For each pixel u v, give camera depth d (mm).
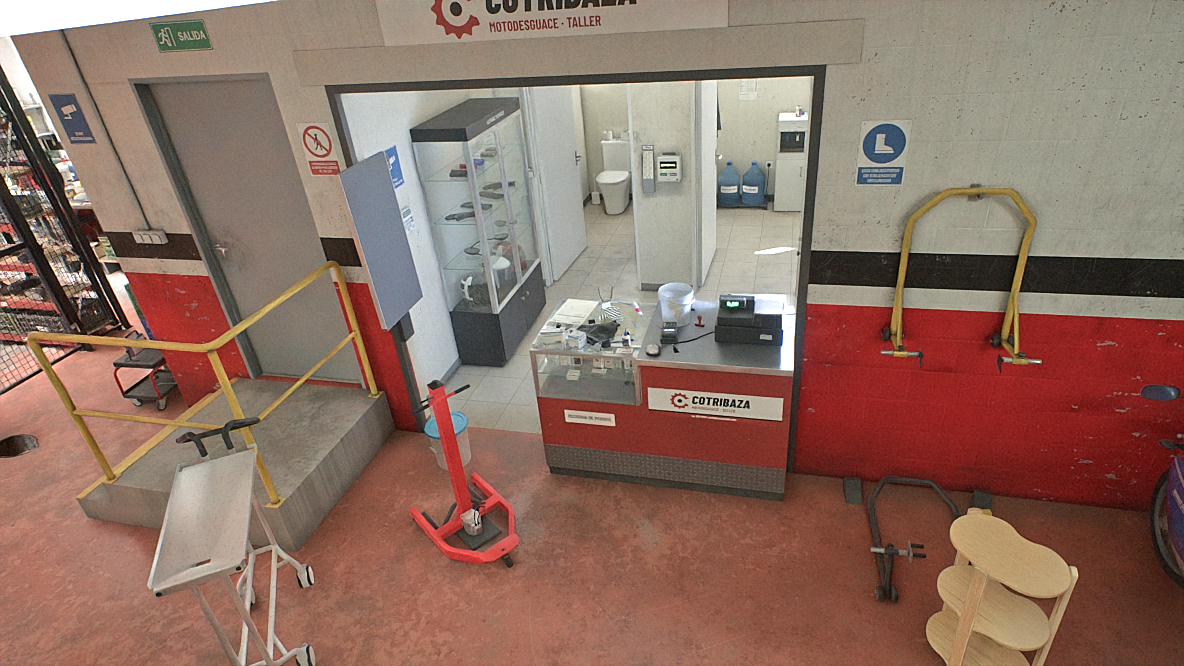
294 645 3307
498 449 4490
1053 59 2699
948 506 3746
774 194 8170
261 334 4737
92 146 4168
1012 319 3265
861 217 3201
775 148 7896
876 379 3612
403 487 4239
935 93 2863
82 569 3859
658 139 5613
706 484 3959
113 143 4115
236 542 2694
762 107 7705
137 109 3943
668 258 6138
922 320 3381
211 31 3572
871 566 3438
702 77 3062
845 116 2996
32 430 5138
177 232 4348
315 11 3372
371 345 4418
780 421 3566
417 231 4707
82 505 4176
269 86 3648
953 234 3134
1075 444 3511
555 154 6369
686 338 3706
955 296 3278
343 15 3345
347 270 4152
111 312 6421
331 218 3985
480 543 3735
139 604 3606
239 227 4298
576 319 3996
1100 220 2950
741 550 3592
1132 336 3163
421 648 3235
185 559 2637
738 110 7787
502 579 3552
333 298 4400
